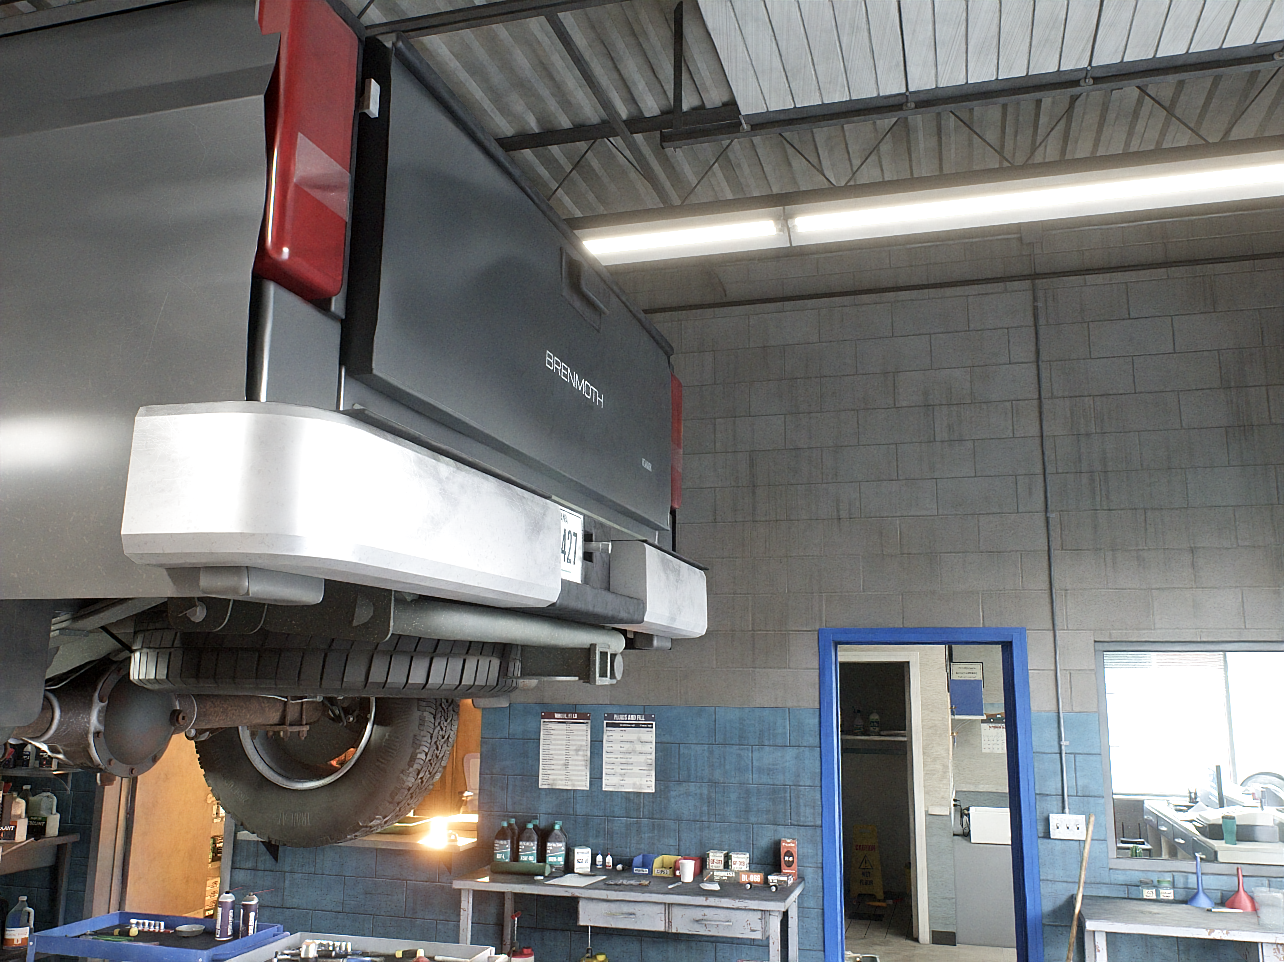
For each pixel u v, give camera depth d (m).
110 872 6.855
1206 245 5.570
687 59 4.688
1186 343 5.509
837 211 4.730
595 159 5.661
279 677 1.904
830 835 5.545
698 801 5.780
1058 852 5.242
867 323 6.004
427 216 1.663
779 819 5.644
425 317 1.642
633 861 5.637
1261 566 5.222
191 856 7.604
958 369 5.814
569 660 2.180
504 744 6.151
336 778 3.071
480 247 1.838
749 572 5.933
